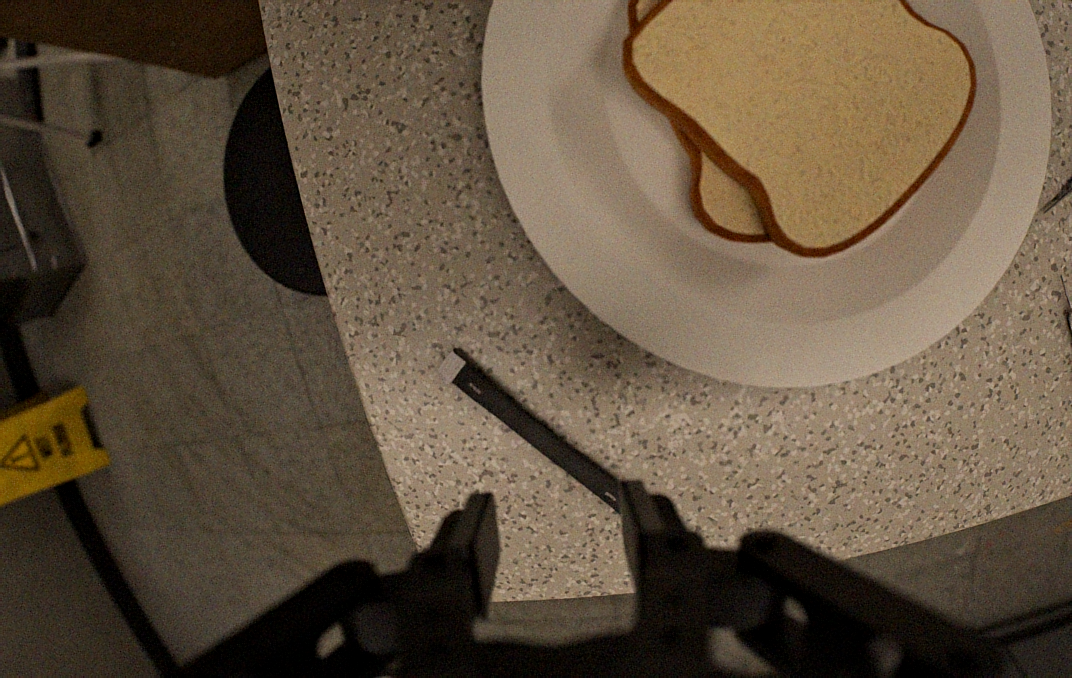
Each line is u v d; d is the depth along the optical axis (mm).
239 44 841
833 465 193
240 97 980
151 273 1164
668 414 203
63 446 1280
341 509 1212
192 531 1404
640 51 143
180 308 1167
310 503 1232
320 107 199
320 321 1079
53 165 1168
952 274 150
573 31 163
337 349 1087
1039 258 150
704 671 53
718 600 94
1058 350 156
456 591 83
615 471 214
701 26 137
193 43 764
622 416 207
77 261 1187
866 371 165
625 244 177
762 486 202
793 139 140
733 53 137
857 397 184
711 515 210
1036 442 168
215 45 806
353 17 185
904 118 130
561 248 178
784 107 138
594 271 178
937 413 177
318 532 1255
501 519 233
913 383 177
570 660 70
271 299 1093
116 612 1555
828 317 167
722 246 180
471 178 194
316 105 199
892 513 192
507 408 210
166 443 1318
